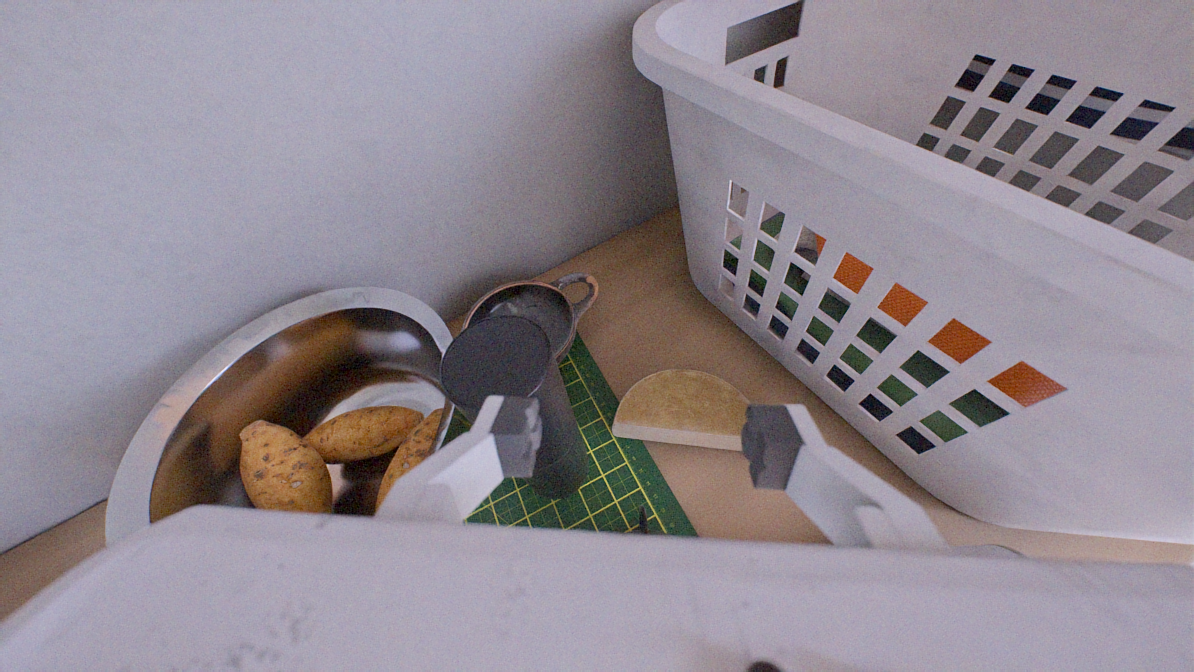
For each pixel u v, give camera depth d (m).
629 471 0.351
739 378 0.399
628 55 0.381
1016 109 0.376
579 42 0.347
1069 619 0.053
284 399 0.364
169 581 0.062
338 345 0.373
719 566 0.061
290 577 0.062
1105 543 0.290
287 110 0.268
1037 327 0.176
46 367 0.288
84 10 0.197
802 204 0.250
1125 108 0.323
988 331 0.196
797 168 0.237
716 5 0.342
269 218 0.305
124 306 0.290
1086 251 0.133
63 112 0.215
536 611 0.057
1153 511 0.183
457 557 0.064
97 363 0.305
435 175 0.355
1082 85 0.337
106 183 0.243
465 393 0.190
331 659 0.053
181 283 0.301
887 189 0.179
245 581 0.062
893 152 0.174
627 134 0.444
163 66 0.224
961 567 0.060
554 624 0.055
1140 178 0.425
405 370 0.412
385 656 0.053
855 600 0.056
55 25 0.195
